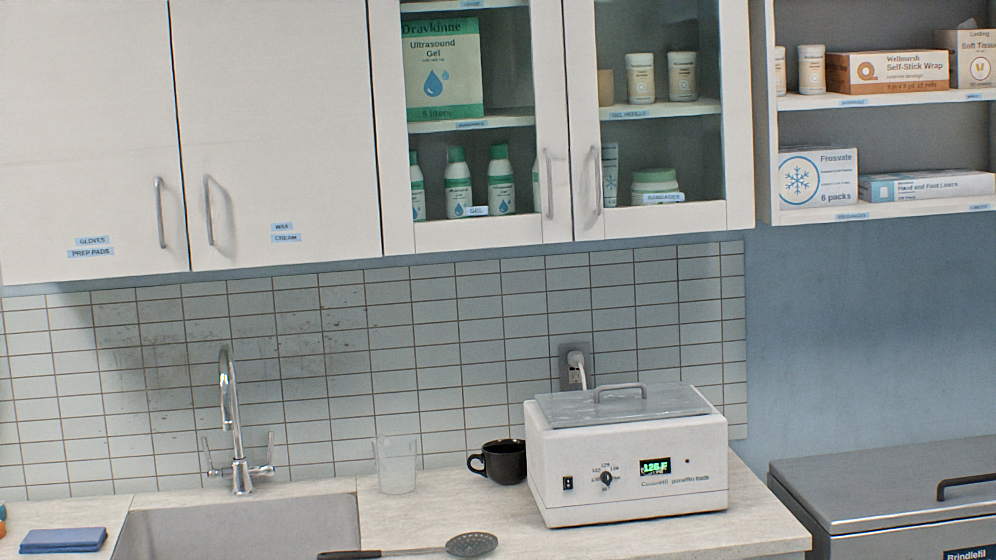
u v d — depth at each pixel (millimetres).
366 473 3159
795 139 3144
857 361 3271
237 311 3056
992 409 3341
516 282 3125
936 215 3232
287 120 2675
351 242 2733
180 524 3008
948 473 2995
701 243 3167
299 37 2650
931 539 2805
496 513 2874
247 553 3039
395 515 2892
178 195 2674
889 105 3159
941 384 3310
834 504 2865
